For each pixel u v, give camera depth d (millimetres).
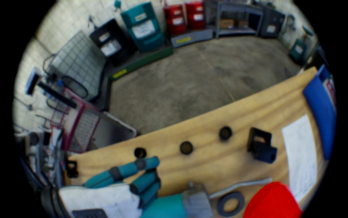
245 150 197
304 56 827
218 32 1588
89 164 264
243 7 966
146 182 105
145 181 105
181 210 130
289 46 1211
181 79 1478
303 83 195
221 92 1265
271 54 1359
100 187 70
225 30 1656
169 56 1768
